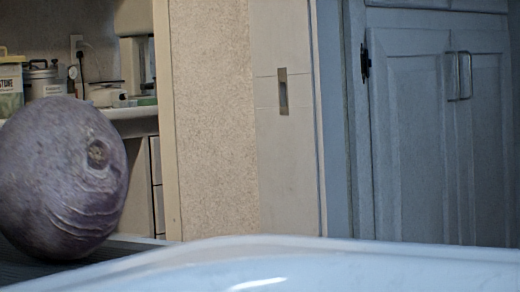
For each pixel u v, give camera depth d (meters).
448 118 2.034
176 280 0.402
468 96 2.126
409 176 1.893
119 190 0.514
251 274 0.411
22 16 3.562
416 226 1.916
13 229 0.496
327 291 0.401
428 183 1.958
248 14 1.858
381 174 1.804
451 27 2.095
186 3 1.975
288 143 1.731
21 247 0.506
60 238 0.495
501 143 2.267
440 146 2.029
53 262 0.527
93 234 0.507
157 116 3.357
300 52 1.694
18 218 0.490
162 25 2.027
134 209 3.368
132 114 3.205
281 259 0.416
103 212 0.504
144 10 3.651
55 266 0.515
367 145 1.800
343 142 1.737
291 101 1.718
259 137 1.779
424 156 1.944
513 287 0.346
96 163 0.500
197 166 1.992
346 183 1.744
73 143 0.492
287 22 1.709
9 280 0.479
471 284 0.359
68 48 3.750
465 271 0.366
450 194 2.040
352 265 0.401
